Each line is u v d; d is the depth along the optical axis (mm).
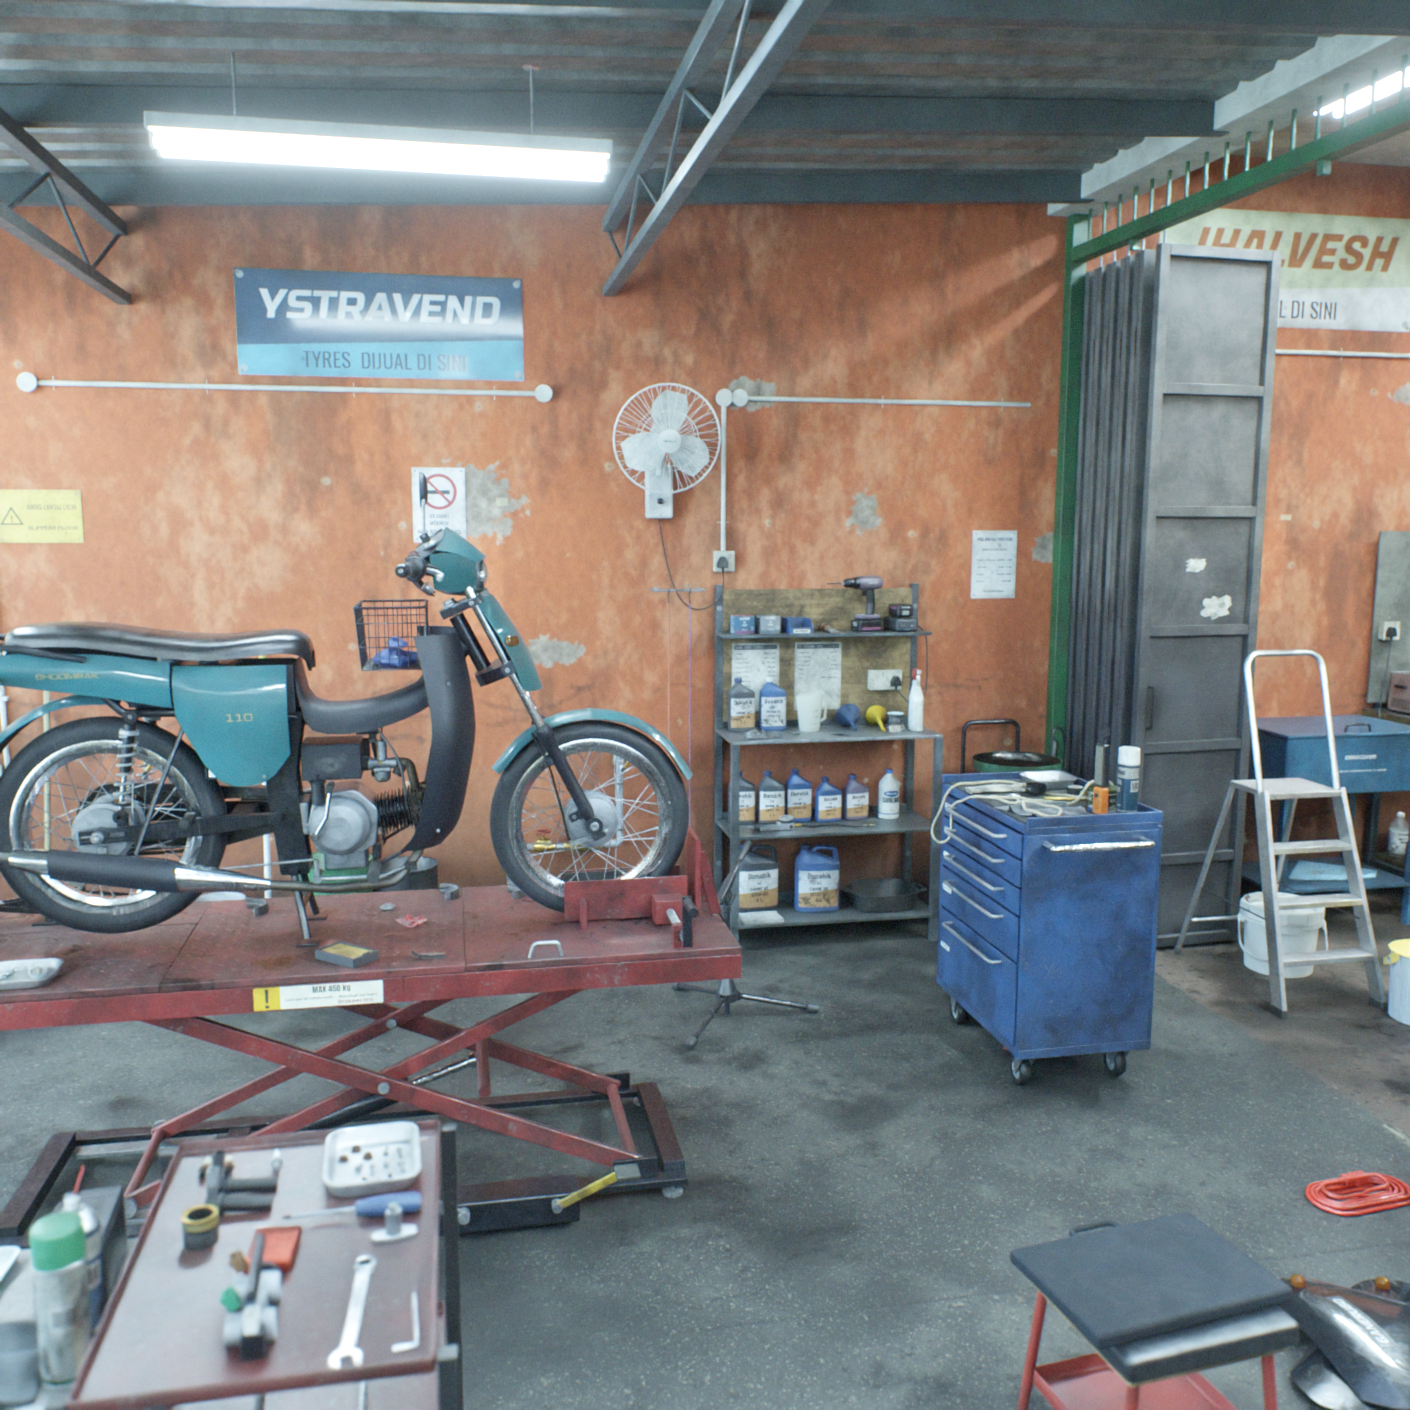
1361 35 3553
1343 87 3798
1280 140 5346
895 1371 2659
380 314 4948
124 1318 1558
